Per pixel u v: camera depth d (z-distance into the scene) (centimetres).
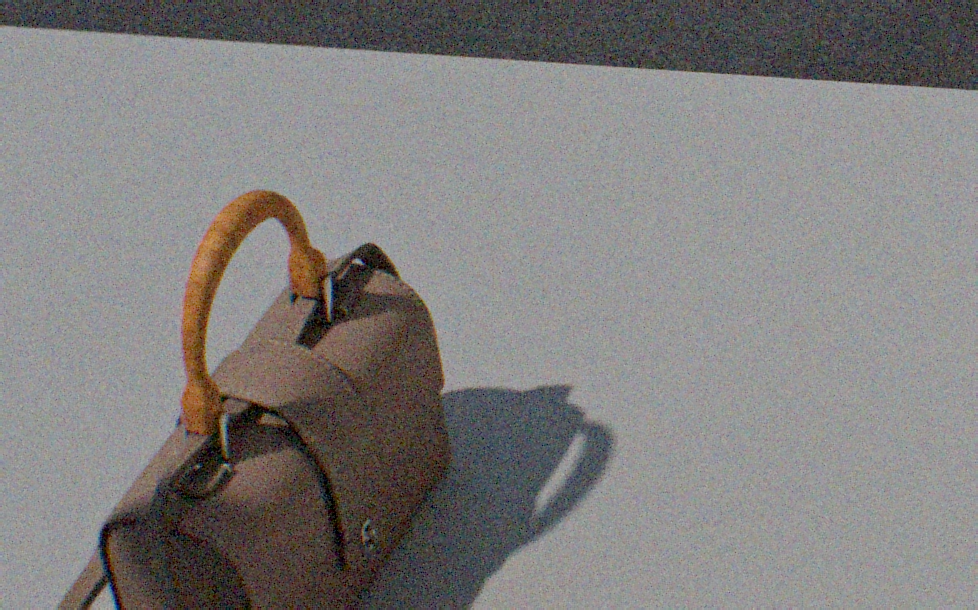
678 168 185.7
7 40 199.7
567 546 160.1
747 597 156.6
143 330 175.7
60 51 198.5
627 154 187.0
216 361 173.2
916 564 157.9
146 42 198.9
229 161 188.2
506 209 183.2
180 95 194.0
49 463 167.1
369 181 186.0
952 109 189.3
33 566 160.9
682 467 164.5
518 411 168.7
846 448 165.1
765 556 158.8
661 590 157.2
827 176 184.4
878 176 184.2
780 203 182.5
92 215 184.5
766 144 187.2
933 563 157.9
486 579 158.4
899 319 173.5
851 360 170.8
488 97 192.4
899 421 166.6
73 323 176.5
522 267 178.7
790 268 177.5
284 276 179.0
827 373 170.0
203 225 183.2
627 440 166.4
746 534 160.2
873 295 175.3
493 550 160.1
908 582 156.9
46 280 179.8
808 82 192.2
